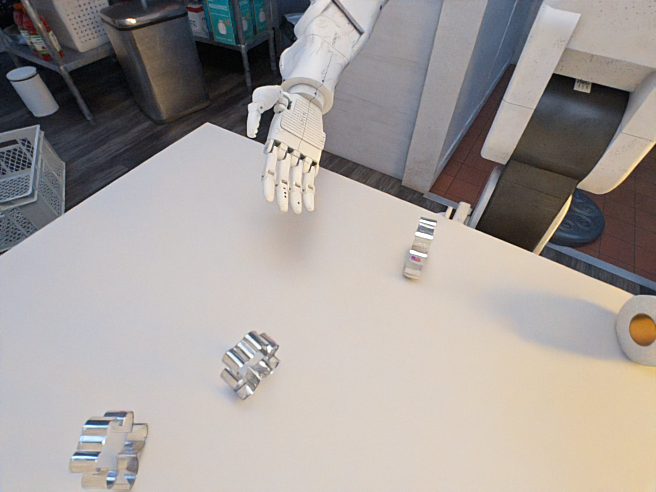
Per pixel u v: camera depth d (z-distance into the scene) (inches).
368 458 14.04
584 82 18.15
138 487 13.18
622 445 14.38
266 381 16.01
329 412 15.18
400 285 19.65
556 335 17.76
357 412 15.20
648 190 72.48
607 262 59.25
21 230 56.97
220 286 19.38
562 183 20.18
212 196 24.24
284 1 94.59
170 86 80.85
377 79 60.42
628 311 17.11
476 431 14.75
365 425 14.86
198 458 13.90
